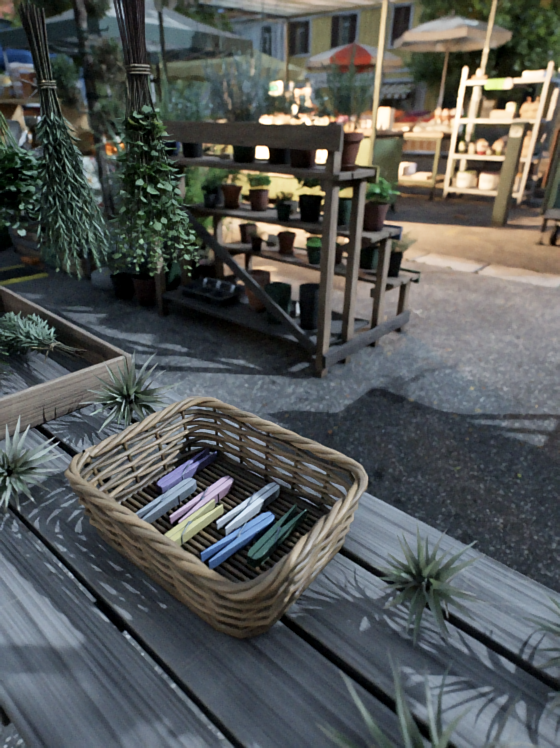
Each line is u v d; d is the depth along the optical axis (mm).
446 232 4786
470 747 291
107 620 360
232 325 2591
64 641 346
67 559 409
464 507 1390
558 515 1368
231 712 306
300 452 450
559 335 2512
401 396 1942
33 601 374
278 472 470
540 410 1860
